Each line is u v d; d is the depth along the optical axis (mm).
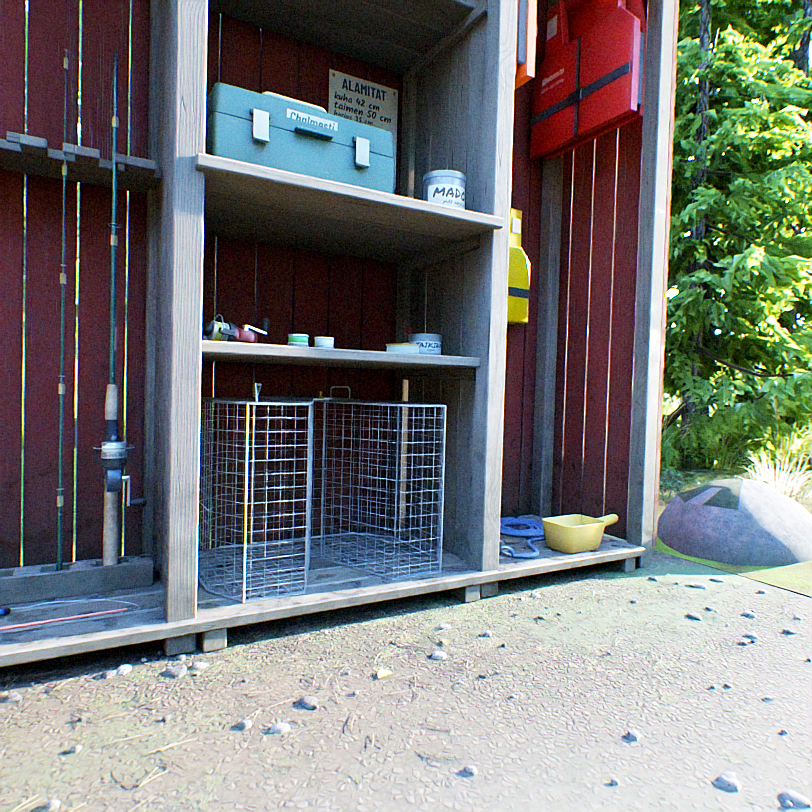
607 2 1624
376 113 1644
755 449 3316
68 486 1310
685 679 979
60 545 1130
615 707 887
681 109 3477
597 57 1648
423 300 1601
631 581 1487
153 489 1339
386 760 744
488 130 1325
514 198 1901
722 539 1684
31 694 878
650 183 1581
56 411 1293
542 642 1110
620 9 1584
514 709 872
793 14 3783
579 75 1714
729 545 1667
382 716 843
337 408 1624
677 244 3209
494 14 1310
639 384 1606
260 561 1363
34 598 1080
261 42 1487
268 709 853
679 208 4266
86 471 1327
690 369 3189
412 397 1648
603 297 1783
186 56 980
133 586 1162
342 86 1591
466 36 1434
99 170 1219
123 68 1331
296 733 791
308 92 1547
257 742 774
